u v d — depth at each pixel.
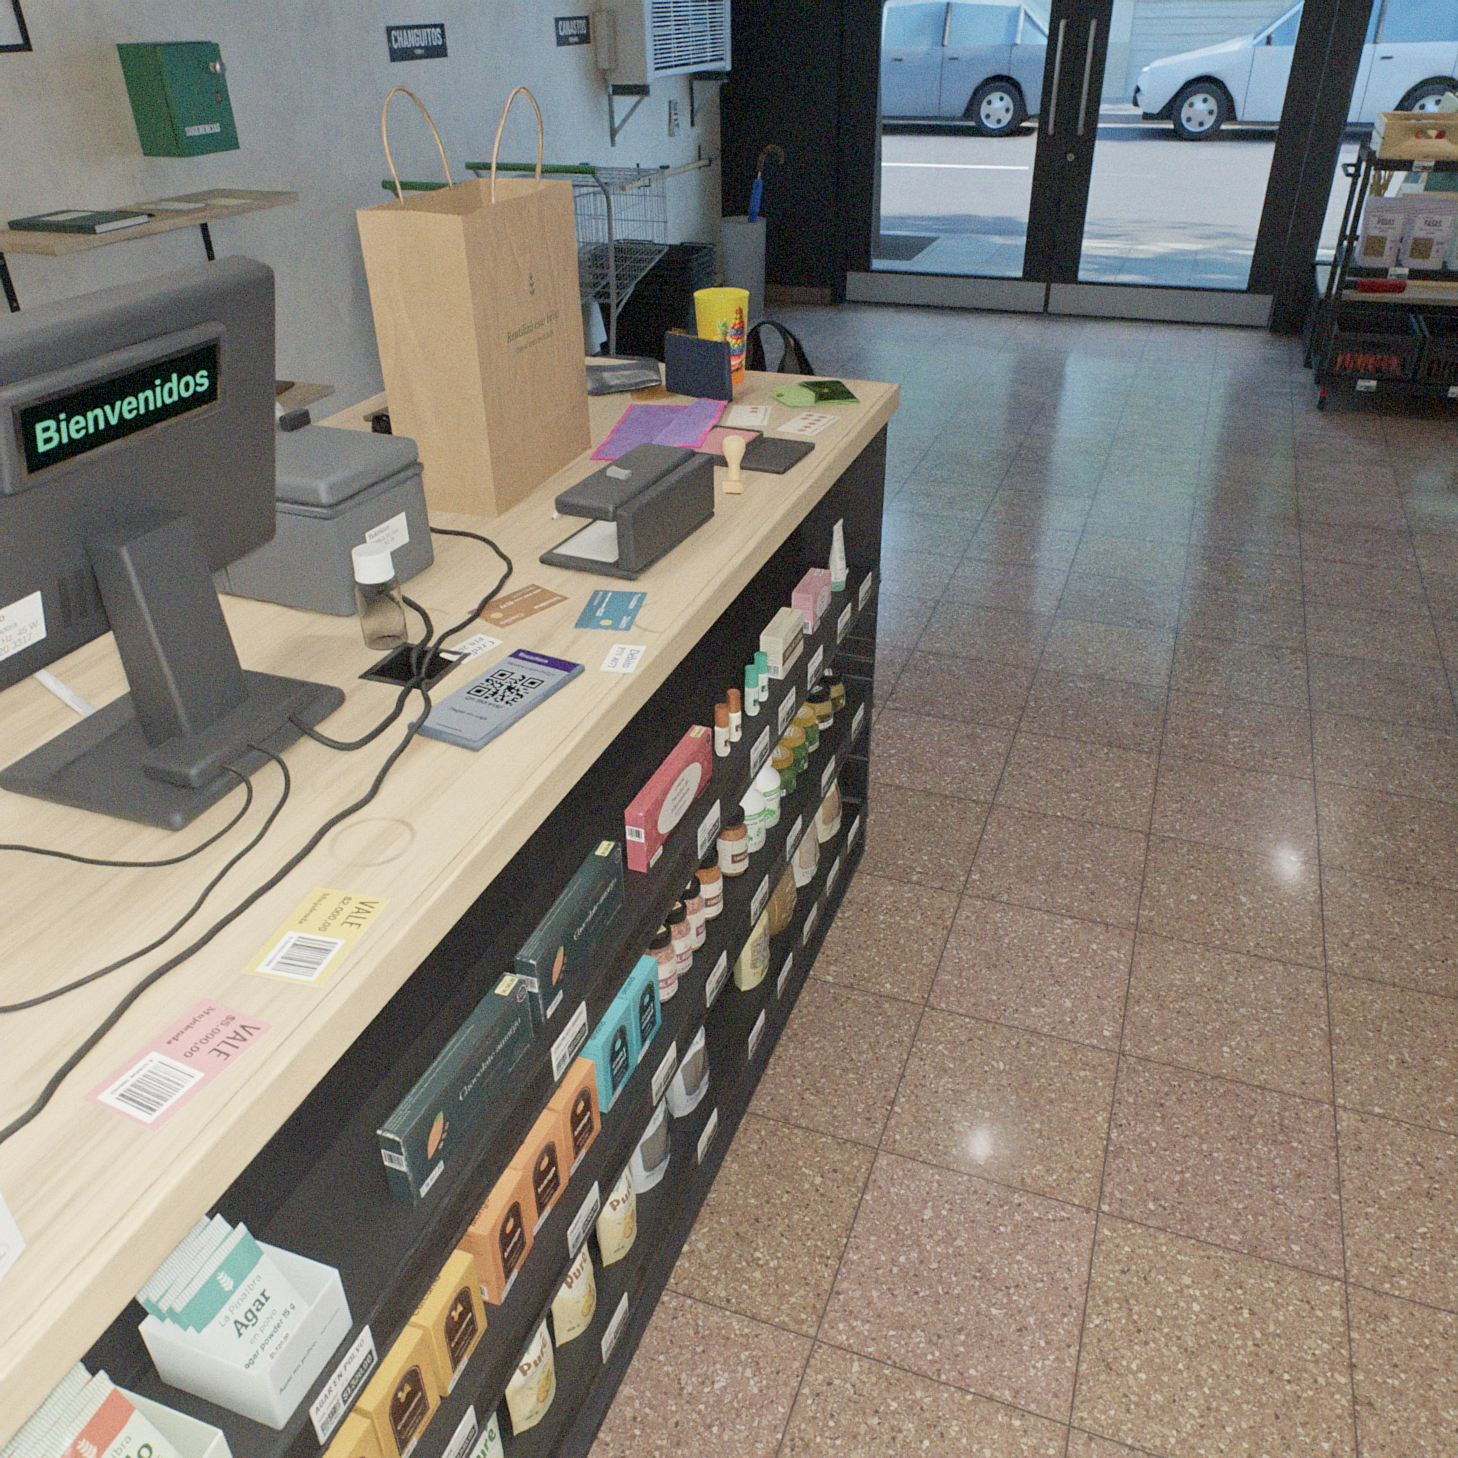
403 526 1.198
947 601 3.387
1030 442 4.552
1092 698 2.916
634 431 1.640
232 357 0.909
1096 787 2.593
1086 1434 1.439
